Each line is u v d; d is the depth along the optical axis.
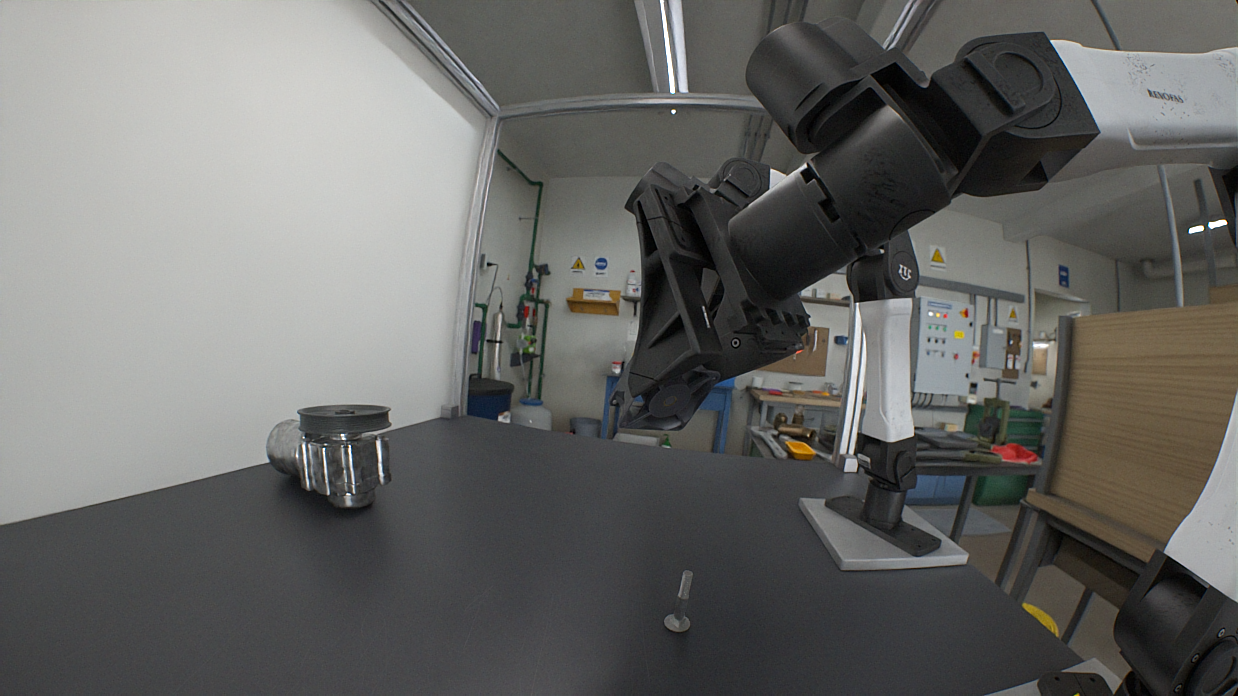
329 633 0.197
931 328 2.332
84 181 0.143
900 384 0.406
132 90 0.163
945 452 0.858
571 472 0.677
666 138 2.462
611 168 3.074
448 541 0.384
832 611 0.283
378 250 0.686
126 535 0.166
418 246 0.810
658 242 0.185
